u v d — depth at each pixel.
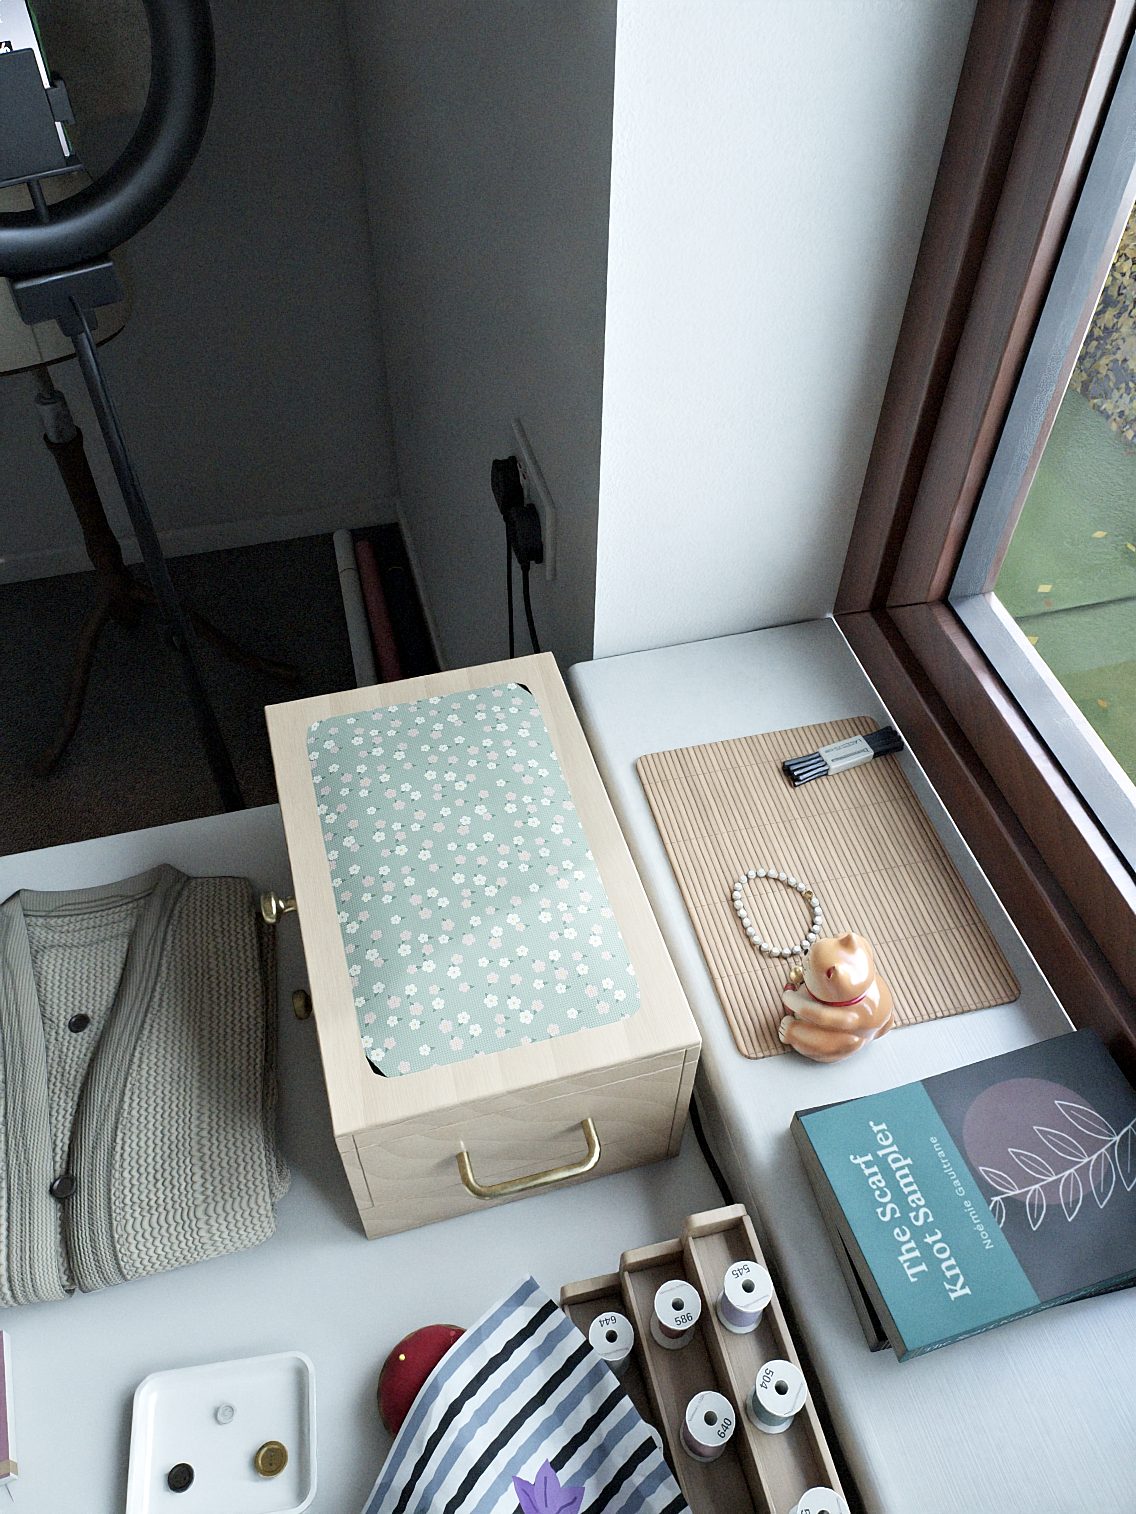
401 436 2.395
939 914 0.857
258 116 2.042
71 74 1.629
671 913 0.861
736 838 0.899
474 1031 0.719
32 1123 0.820
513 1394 0.712
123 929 0.956
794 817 0.913
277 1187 0.805
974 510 0.855
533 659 0.926
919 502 0.897
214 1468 0.726
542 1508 0.677
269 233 2.192
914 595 0.932
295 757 0.860
